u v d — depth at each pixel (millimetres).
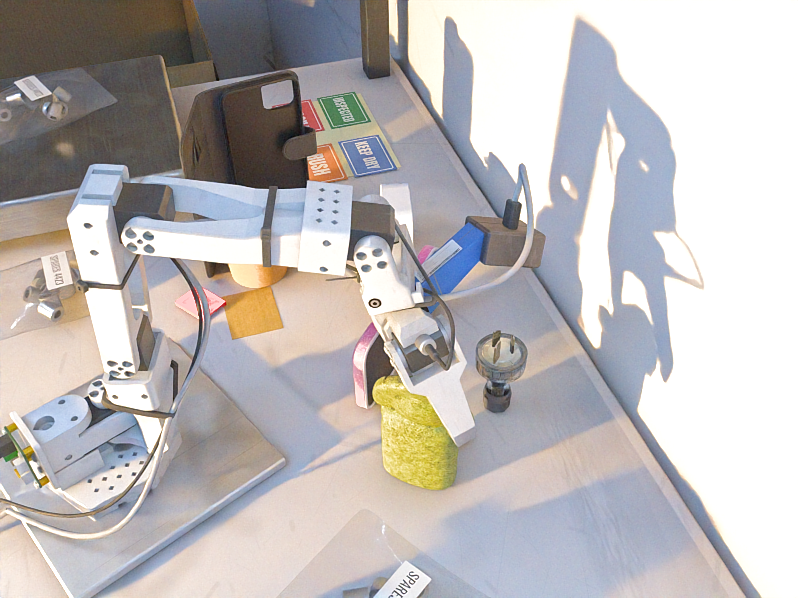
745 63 487
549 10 707
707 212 555
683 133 561
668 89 567
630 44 599
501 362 668
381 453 684
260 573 610
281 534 632
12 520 643
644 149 612
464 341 773
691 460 647
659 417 680
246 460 668
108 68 1016
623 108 628
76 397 620
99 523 628
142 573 611
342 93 1089
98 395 618
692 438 638
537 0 724
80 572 600
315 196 513
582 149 705
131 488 633
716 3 500
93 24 1927
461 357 564
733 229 532
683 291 604
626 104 622
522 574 607
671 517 640
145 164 871
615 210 674
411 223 799
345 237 493
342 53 1511
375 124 1033
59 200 841
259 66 2392
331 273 511
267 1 2257
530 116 791
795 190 471
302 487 662
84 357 763
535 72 759
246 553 621
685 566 611
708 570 608
